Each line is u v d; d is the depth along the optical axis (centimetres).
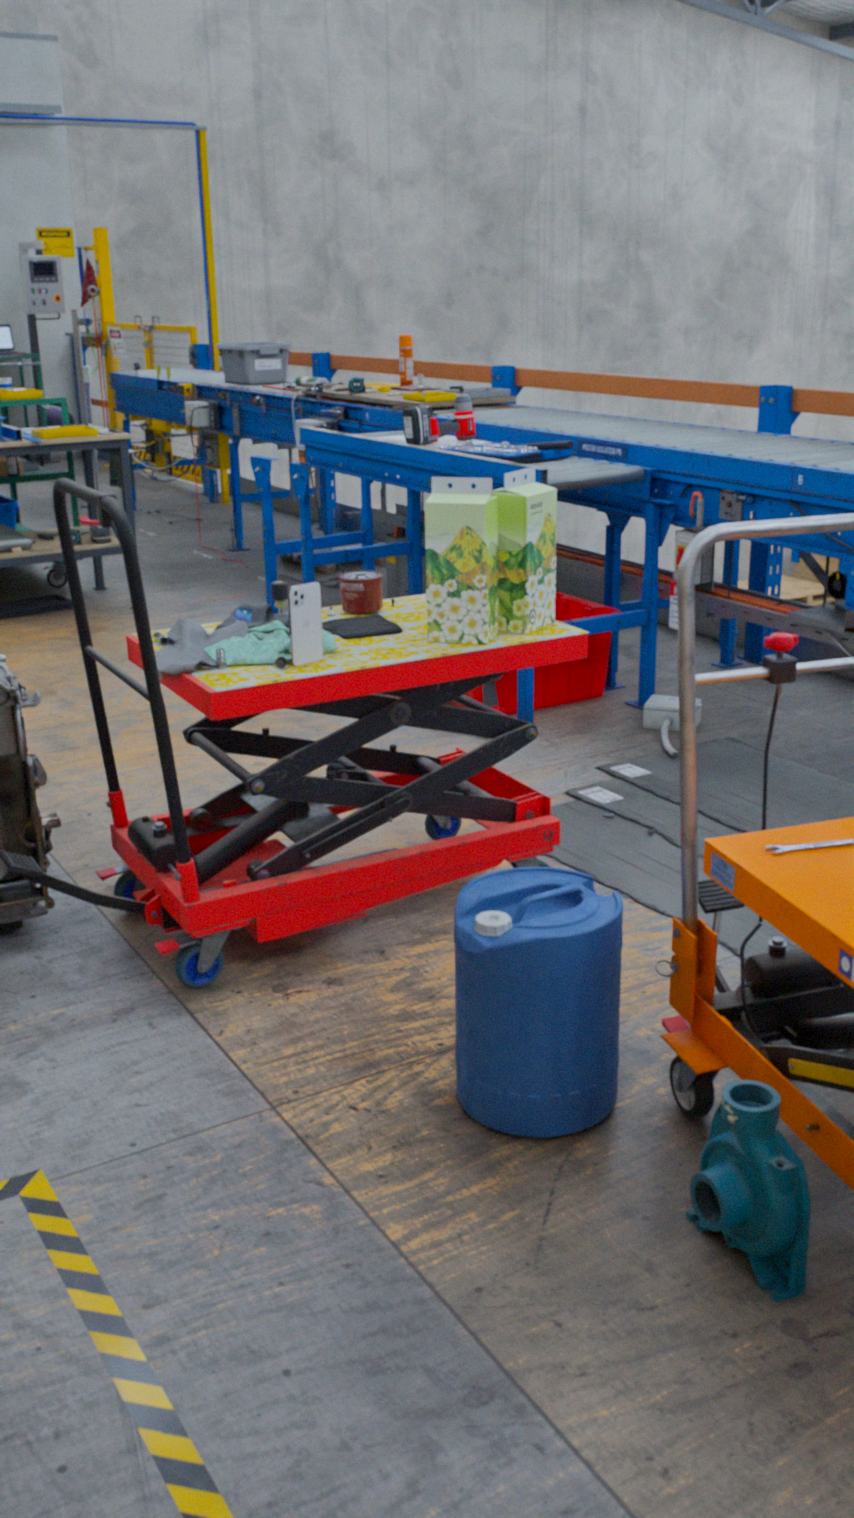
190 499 928.1
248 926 289.0
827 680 487.5
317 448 530.5
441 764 341.5
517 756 415.9
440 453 449.5
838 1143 194.8
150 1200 217.1
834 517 223.5
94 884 332.4
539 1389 178.7
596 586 604.7
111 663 282.2
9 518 700.9
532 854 309.5
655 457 439.2
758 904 200.9
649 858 340.4
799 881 198.8
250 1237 208.2
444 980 283.6
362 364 739.6
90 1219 213.0
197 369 889.1
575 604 477.5
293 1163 225.6
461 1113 238.2
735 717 448.7
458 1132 232.9
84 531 631.8
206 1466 168.0
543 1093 226.5
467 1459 168.3
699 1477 165.2
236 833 300.2
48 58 1073.5
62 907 320.4
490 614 291.0
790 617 402.0
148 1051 259.4
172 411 800.8
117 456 619.5
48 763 417.7
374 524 769.8
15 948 300.9
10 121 777.5
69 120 794.9
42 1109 241.7
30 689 495.2
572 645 297.7
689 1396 177.1
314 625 277.1
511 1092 227.5
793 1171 189.5
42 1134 234.6
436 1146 229.3
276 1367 183.2
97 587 656.4
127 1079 250.4
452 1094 243.8
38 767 293.4
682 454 428.0
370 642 293.8
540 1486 164.3
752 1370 181.1
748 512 411.9
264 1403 177.3
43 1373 182.9
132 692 489.2
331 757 284.5
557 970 219.2
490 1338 187.5
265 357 735.8
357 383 624.7
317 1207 214.7
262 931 282.0
